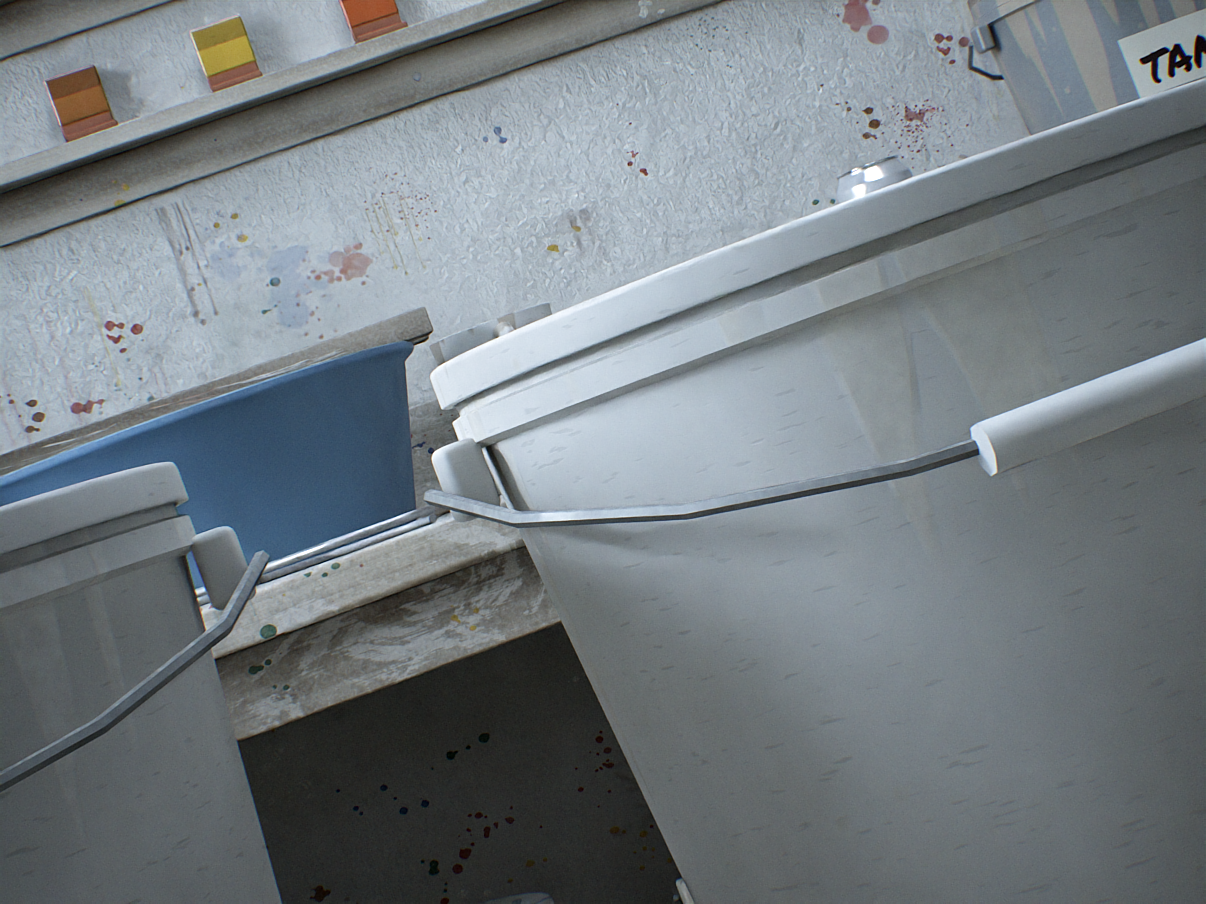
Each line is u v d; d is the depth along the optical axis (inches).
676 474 31.36
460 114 109.45
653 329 30.96
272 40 108.70
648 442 31.44
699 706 32.23
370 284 108.67
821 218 30.02
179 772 31.41
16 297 106.99
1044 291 30.28
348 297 108.54
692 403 31.00
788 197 110.87
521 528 34.53
